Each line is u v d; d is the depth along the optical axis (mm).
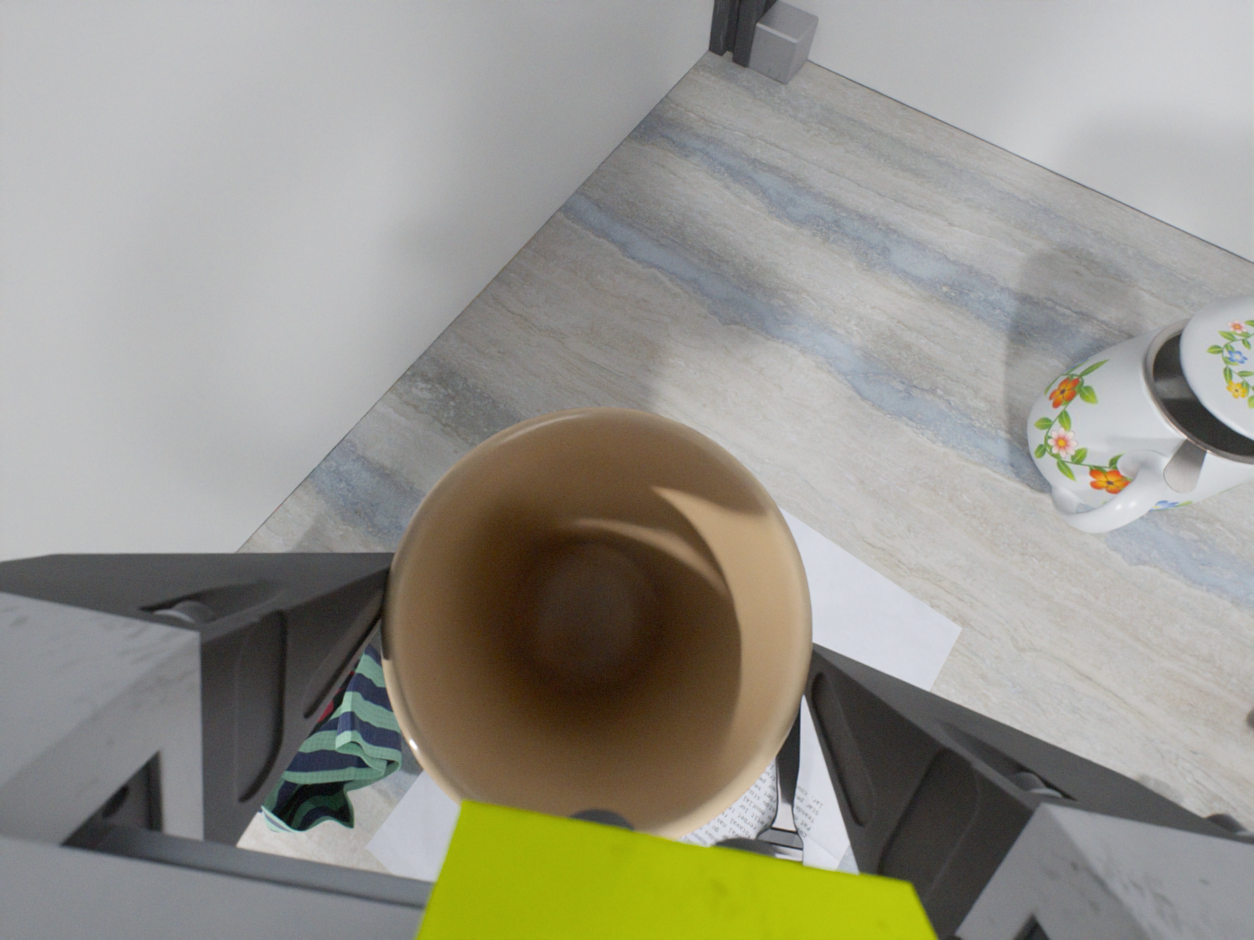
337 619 84
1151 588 320
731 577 131
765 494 113
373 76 241
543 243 410
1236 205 370
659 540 162
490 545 136
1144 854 54
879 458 350
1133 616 315
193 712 54
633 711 148
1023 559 327
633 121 437
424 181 298
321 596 76
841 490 344
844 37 433
